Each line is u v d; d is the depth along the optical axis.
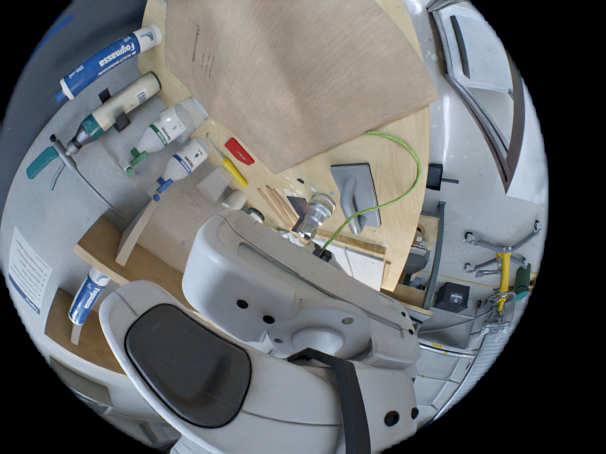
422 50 0.397
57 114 0.191
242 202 0.584
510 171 0.084
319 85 0.152
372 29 0.079
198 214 0.565
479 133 0.419
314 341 0.070
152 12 0.147
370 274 0.394
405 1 0.249
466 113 0.428
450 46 0.233
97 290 0.206
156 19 0.161
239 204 0.574
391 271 0.361
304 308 0.070
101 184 0.337
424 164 0.140
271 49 0.144
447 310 1.232
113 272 0.216
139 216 0.382
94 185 0.321
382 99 0.123
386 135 0.149
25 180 0.132
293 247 0.123
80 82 0.123
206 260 0.069
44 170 0.192
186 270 0.082
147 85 0.306
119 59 0.163
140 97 0.310
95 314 0.289
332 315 0.067
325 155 0.234
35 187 0.169
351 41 0.098
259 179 0.428
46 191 0.204
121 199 0.384
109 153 0.342
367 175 0.197
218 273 0.068
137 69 0.336
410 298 0.698
